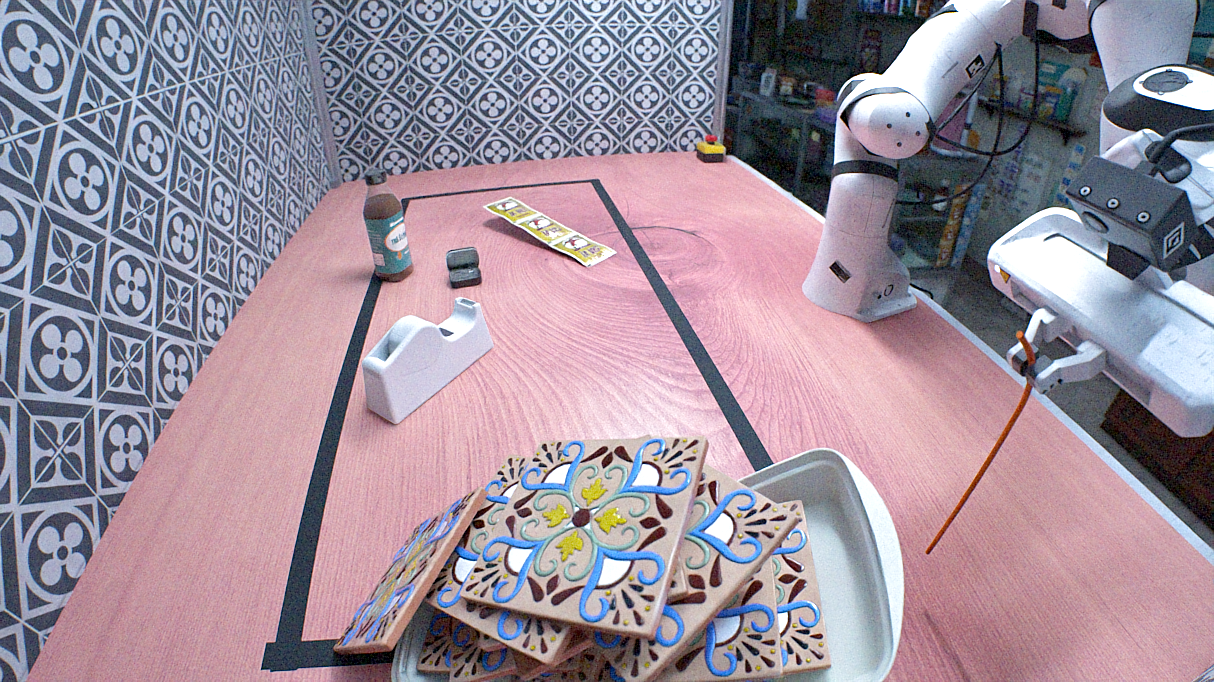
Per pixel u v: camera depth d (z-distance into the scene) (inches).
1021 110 90.51
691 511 13.98
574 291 35.71
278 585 16.94
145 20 22.12
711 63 60.91
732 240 43.10
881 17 129.08
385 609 13.55
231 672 13.87
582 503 14.24
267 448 22.87
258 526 19.08
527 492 15.48
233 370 27.94
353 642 13.56
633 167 60.47
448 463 22.79
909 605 16.65
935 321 33.03
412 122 57.09
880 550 12.34
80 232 18.21
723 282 36.96
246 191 35.80
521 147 62.09
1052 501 19.93
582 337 31.17
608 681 12.68
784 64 186.32
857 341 30.97
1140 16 13.59
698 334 31.50
